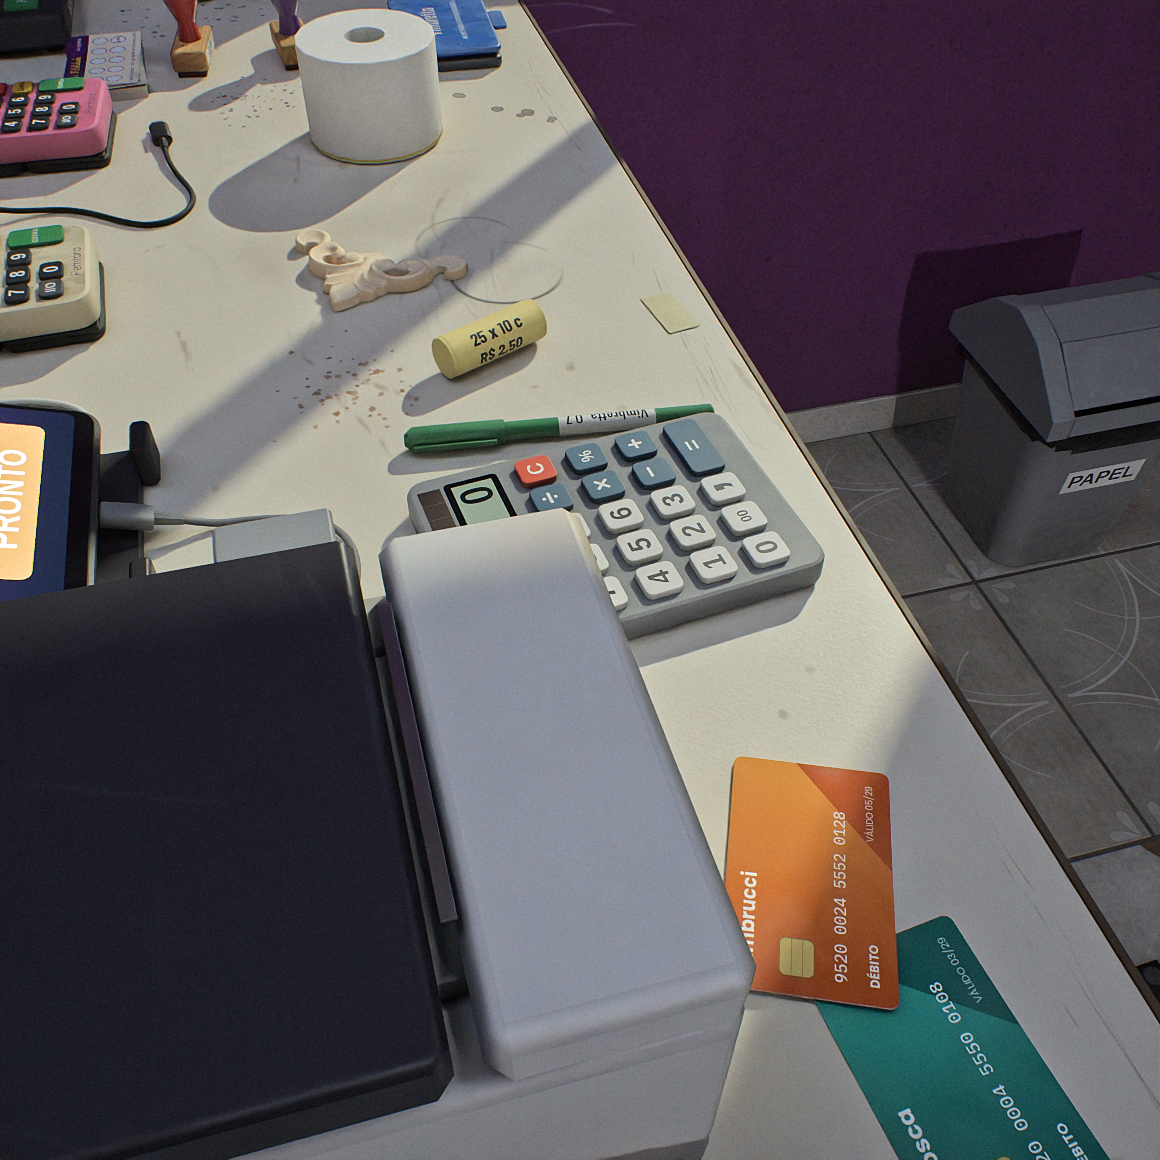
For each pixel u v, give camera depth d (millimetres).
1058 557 1757
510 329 553
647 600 435
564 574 290
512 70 807
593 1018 214
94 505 457
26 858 231
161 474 505
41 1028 207
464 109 762
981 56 1521
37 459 463
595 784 246
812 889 365
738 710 417
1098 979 347
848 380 1882
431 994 215
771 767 397
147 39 841
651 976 217
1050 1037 335
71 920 222
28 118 691
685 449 492
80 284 564
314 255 618
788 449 520
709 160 1523
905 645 439
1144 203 1781
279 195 680
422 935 223
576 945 221
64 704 258
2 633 273
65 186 686
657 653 435
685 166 1520
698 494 477
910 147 1593
